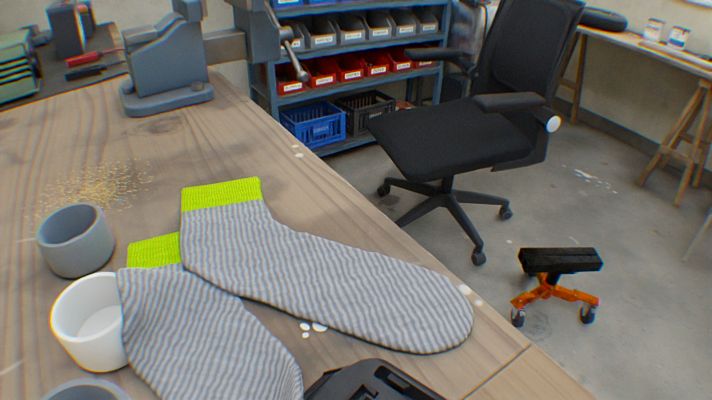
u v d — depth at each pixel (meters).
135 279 0.240
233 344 0.248
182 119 0.534
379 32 1.945
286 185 0.407
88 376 0.223
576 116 2.765
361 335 0.260
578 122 2.831
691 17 1.943
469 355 0.254
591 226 1.817
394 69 2.128
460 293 0.292
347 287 0.292
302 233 0.340
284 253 0.319
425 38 2.101
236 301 0.277
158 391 0.218
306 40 1.787
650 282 1.516
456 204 1.671
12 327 0.244
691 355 1.212
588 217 1.875
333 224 0.360
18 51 0.670
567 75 2.824
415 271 0.308
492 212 1.882
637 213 1.917
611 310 1.400
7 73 0.675
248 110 0.559
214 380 0.227
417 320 0.270
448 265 1.588
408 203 1.918
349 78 1.993
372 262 0.314
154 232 0.341
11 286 0.275
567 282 1.521
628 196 2.044
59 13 0.893
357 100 2.344
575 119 2.771
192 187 0.390
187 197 0.375
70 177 0.410
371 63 2.215
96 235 0.287
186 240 0.321
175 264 0.304
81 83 0.787
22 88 0.711
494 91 1.713
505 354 0.255
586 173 2.222
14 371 0.216
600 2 2.395
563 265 1.270
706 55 1.950
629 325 1.339
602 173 2.233
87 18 1.143
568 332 1.324
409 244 0.341
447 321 0.270
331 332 0.267
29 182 0.400
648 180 2.199
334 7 1.705
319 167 0.438
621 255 1.653
